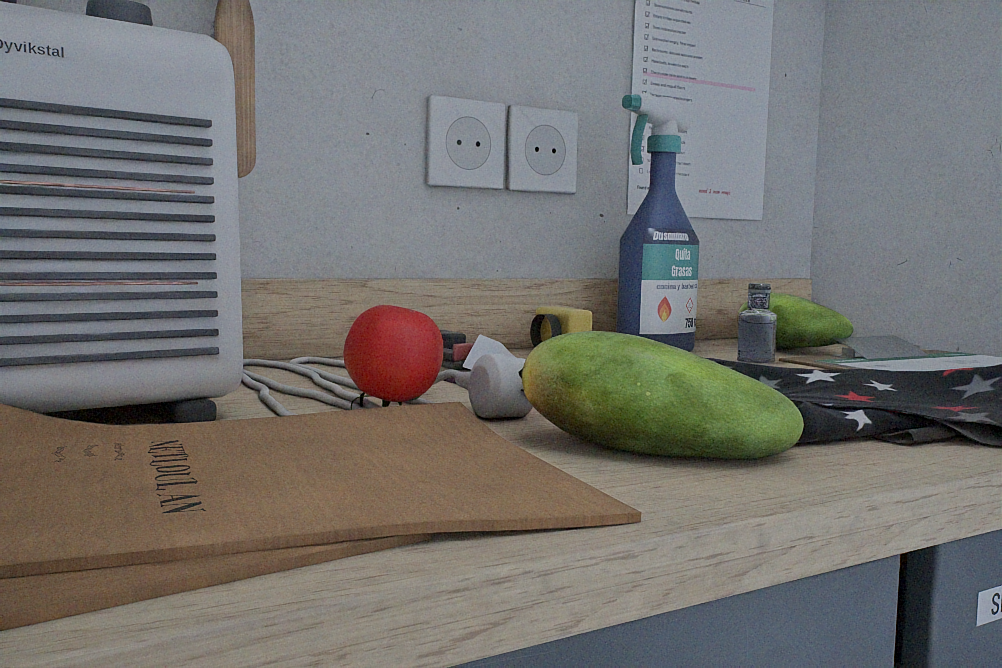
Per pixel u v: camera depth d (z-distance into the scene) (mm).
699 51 1061
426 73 886
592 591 332
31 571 283
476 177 915
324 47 830
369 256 872
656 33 1025
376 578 299
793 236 1177
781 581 386
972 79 1012
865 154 1126
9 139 463
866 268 1129
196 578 286
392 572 305
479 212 931
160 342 510
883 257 1109
